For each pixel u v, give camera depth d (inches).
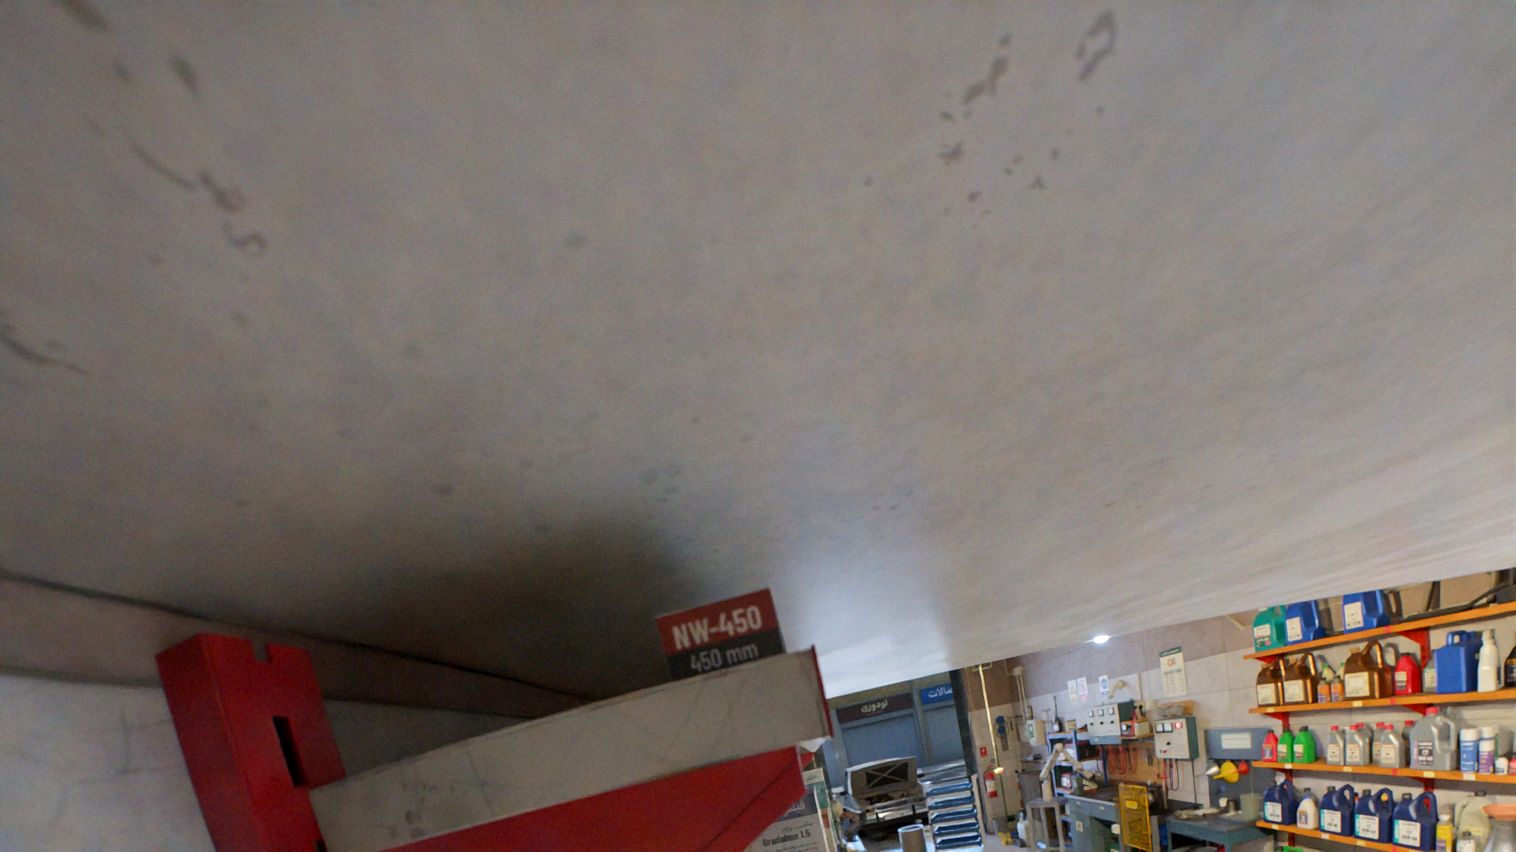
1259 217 3.90
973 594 18.43
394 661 10.48
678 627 8.06
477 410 4.78
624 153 2.77
